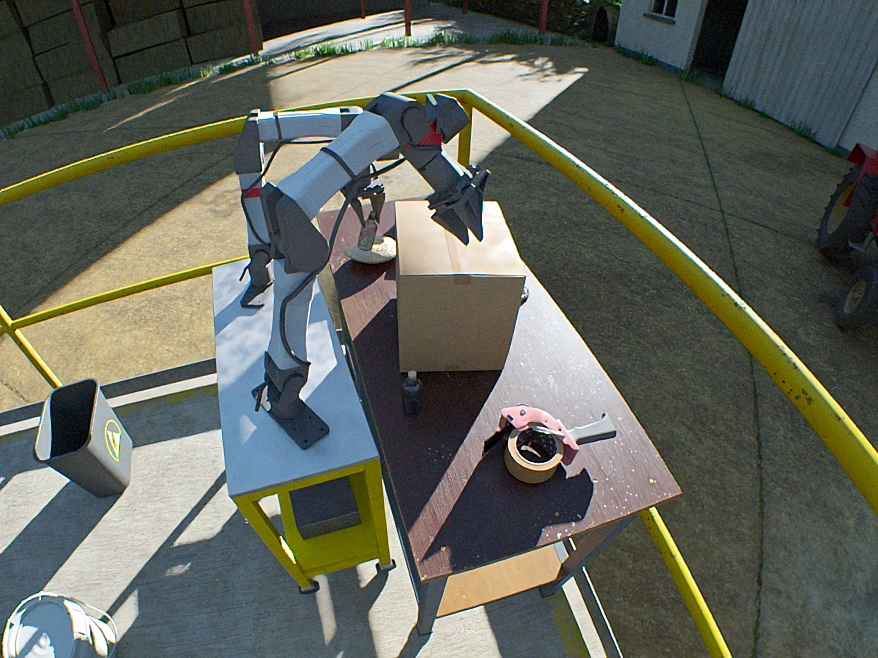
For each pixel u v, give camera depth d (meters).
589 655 1.224
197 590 1.440
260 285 1.182
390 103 0.581
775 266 3.474
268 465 0.849
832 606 1.638
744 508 2.063
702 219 4.006
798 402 0.490
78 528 1.597
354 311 1.089
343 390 0.955
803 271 3.427
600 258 3.545
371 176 0.639
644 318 3.053
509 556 0.696
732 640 1.651
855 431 0.420
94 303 1.583
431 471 0.803
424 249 0.801
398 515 1.332
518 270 0.757
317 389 0.961
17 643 1.084
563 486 0.764
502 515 0.740
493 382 0.924
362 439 0.875
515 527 0.724
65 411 1.641
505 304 0.797
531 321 1.034
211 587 1.447
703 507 2.102
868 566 1.717
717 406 2.510
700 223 3.951
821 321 2.969
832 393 2.489
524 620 1.321
